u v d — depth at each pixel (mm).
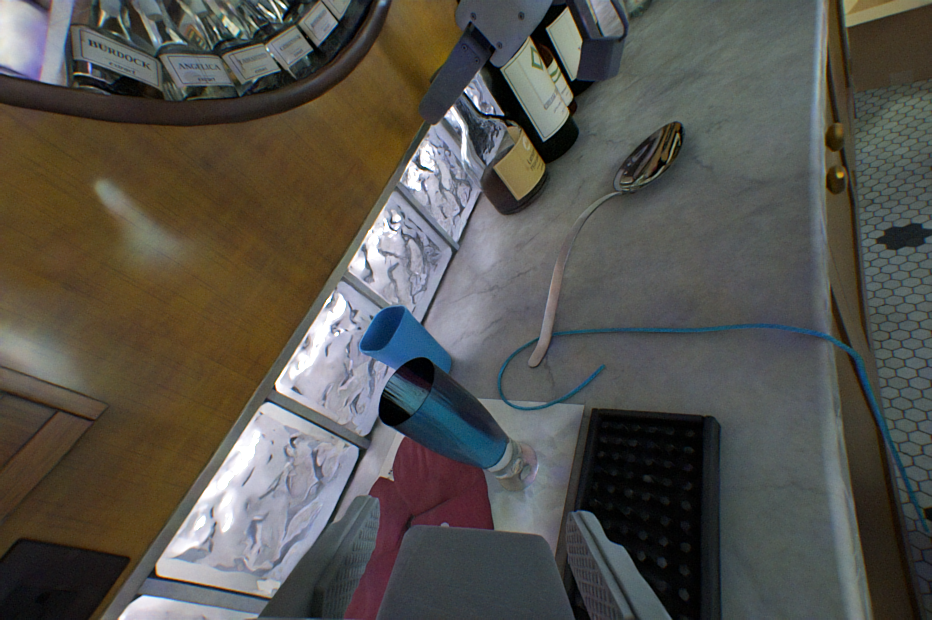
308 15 569
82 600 347
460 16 305
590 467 327
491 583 76
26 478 324
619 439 322
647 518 283
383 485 465
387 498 446
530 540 92
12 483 320
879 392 955
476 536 92
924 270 1168
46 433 332
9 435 327
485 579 77
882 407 948
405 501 431
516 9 286
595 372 383
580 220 448
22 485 323
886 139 1439
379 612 70
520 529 346
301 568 138
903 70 1495
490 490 384
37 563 333
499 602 72
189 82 461
